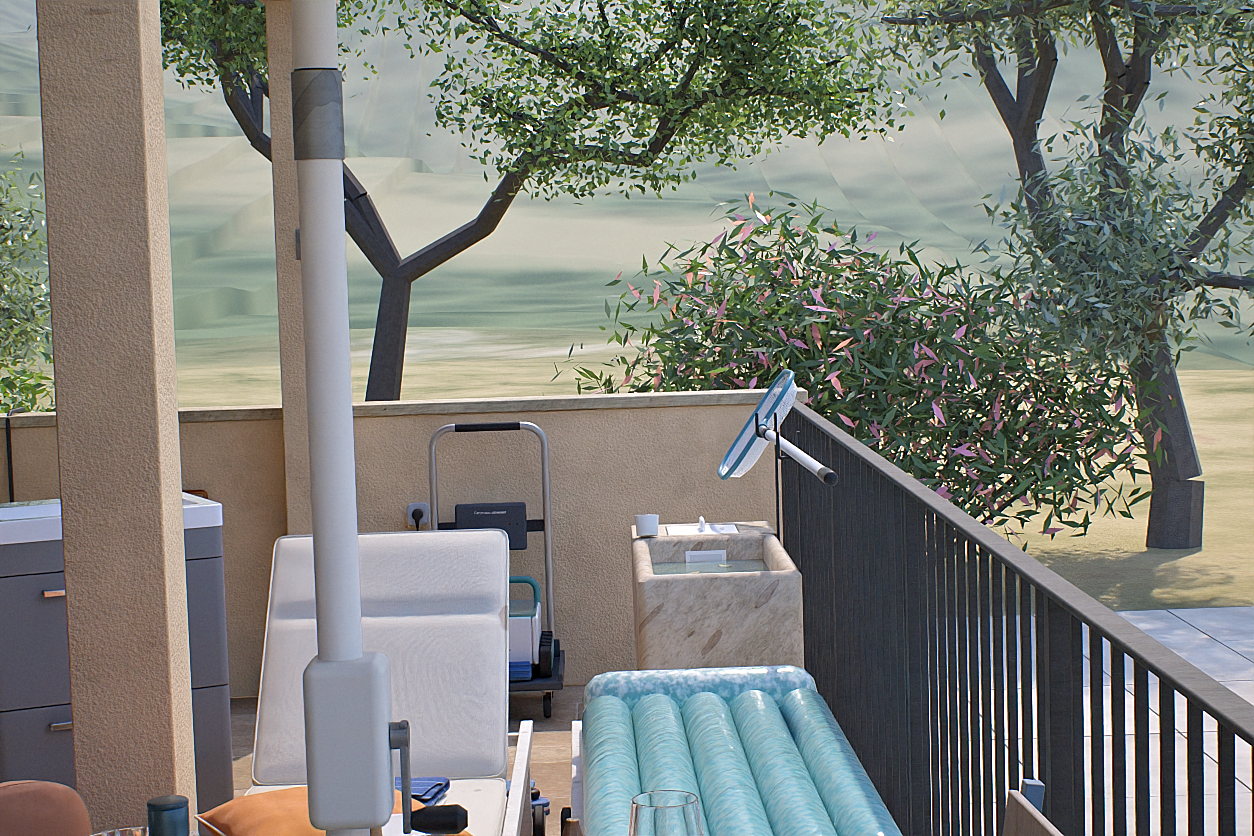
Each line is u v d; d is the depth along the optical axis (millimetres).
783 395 6391
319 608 1797
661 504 7270
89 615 4117
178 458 4274
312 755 1785
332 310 1774
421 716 4677
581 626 7296
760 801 3928
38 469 7224
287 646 4803
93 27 4036
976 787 3534
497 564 4963
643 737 4438
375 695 1782
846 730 5422
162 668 4127
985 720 3415
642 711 4675
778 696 4945
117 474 4099
